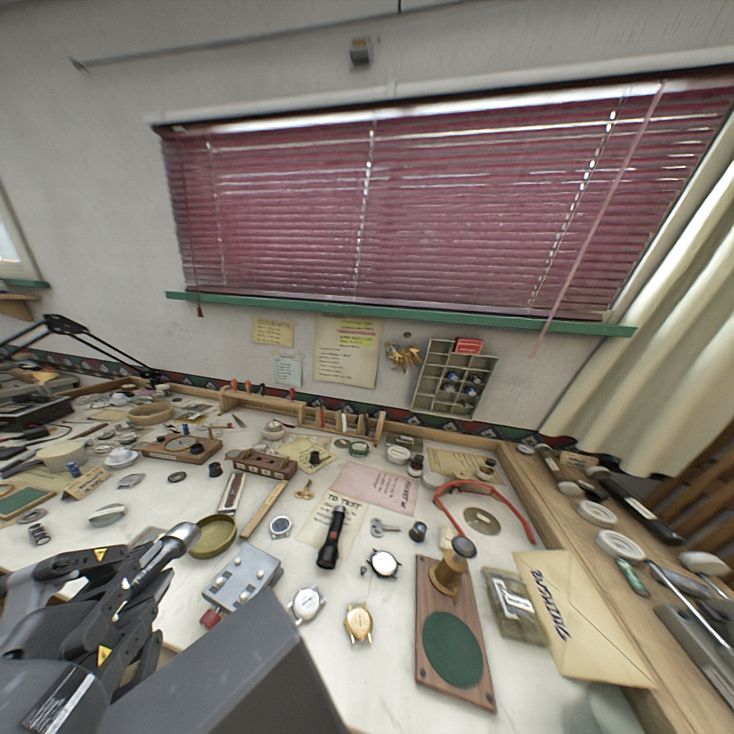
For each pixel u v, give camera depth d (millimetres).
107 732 56
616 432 585
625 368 575
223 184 609
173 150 599
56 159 734
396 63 474
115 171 704
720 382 456
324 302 700
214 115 526
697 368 446
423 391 745
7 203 841
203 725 51
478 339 620
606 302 511
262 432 758
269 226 618
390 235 559
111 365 1076
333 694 261
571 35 409
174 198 649
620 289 535
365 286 620
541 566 392
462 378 682
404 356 664
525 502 534
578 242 487
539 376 648
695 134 394
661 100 387
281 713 57
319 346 775
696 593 337
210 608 325
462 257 545
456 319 574
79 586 337
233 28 511
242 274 690
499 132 449
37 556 370
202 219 654
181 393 994
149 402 856
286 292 686
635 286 515
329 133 513
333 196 554
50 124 694
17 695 82
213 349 891
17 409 654
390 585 367
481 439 739
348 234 581
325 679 271
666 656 280
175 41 545
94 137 678
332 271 625
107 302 925
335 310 639
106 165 703
